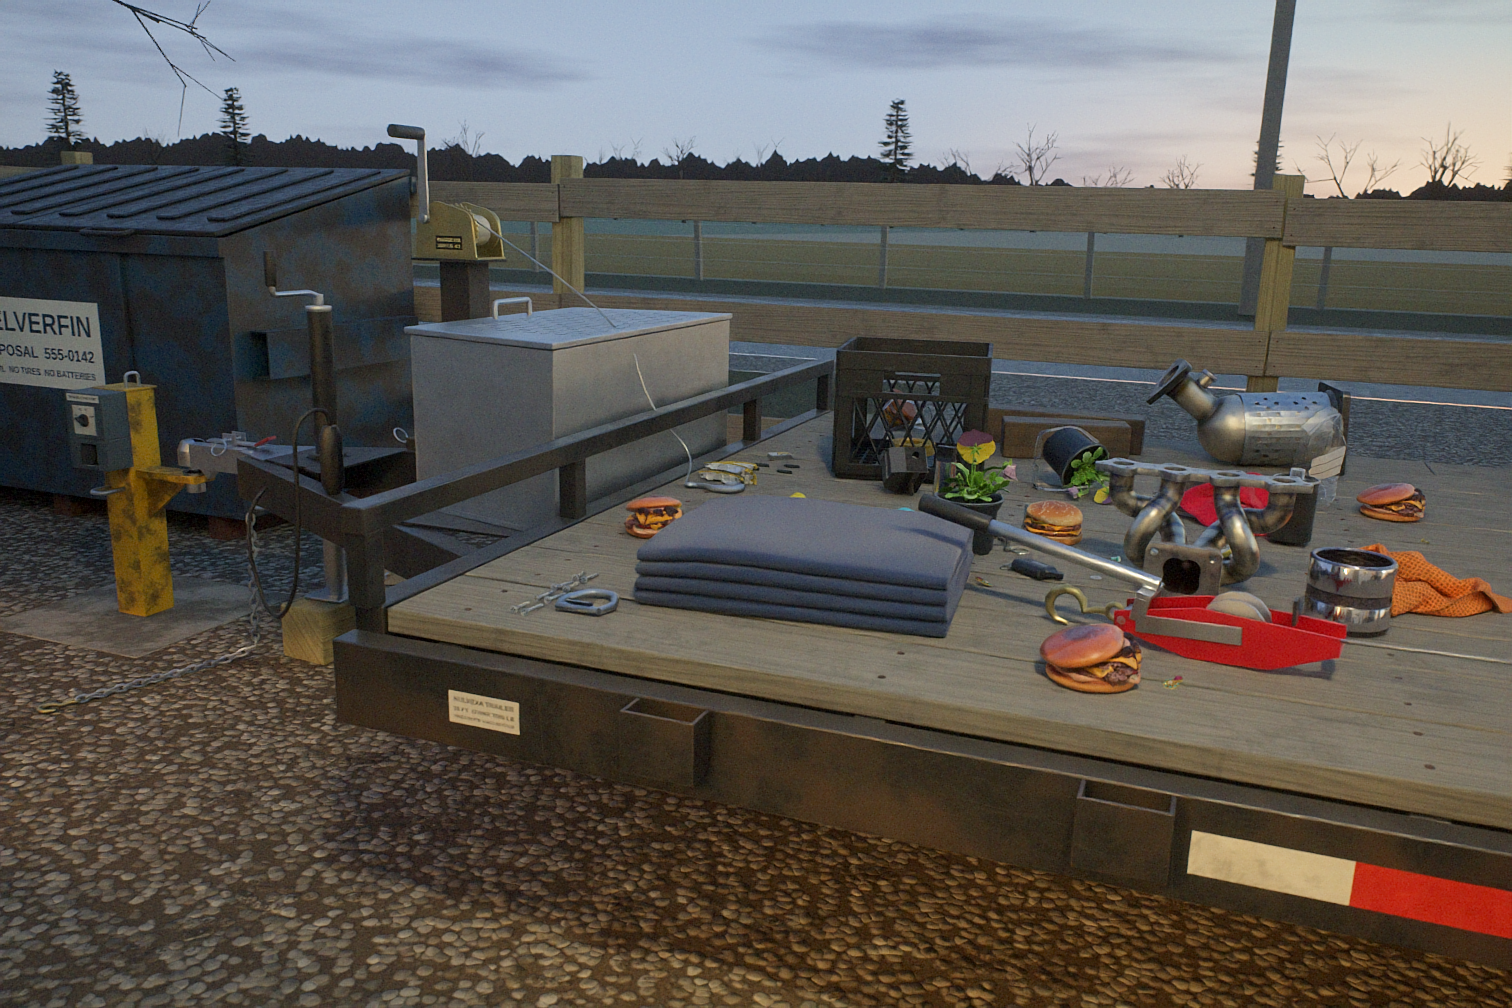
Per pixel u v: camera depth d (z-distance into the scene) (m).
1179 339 3.710
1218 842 1.290
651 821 2.261
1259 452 2.836
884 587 1.642
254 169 4.725
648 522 2.090
